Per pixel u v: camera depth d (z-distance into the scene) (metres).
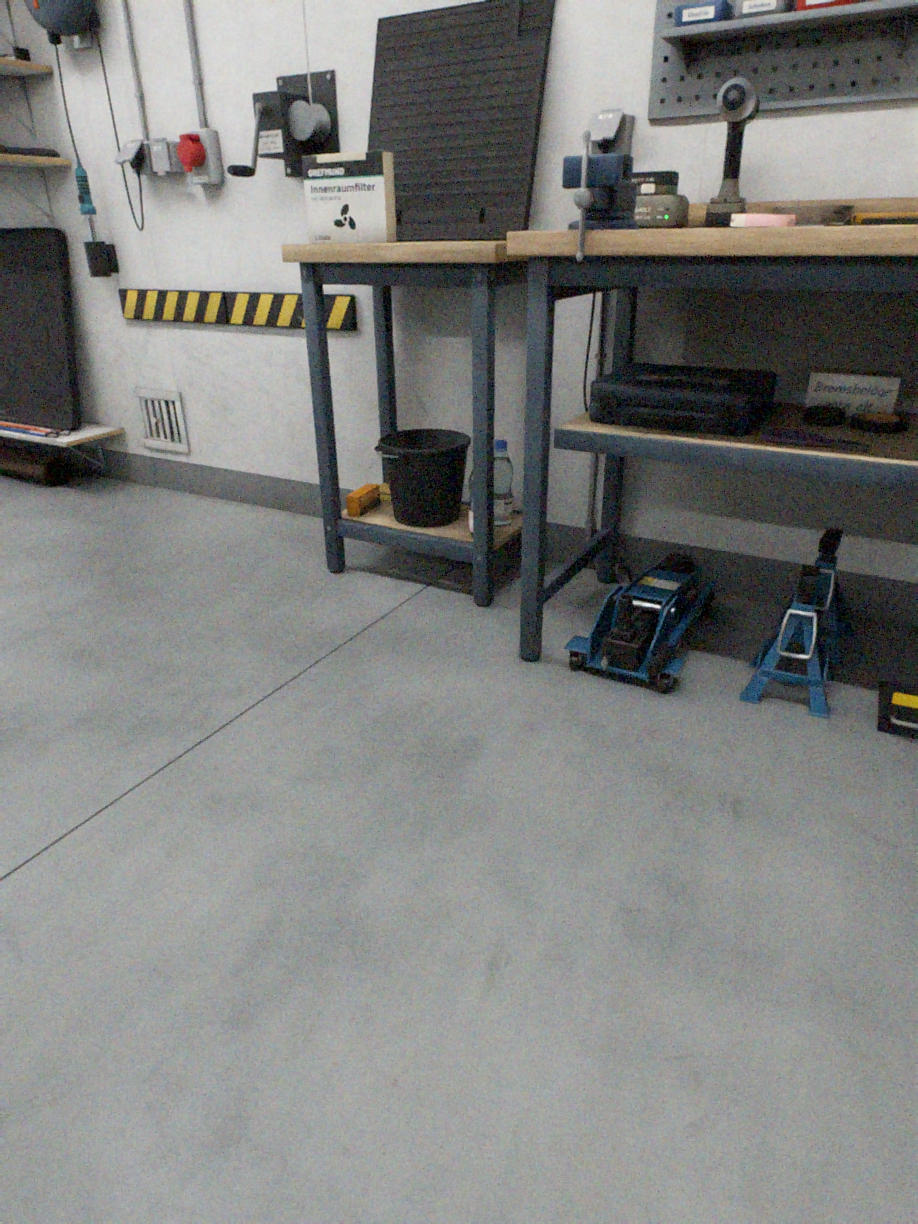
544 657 1.807
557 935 1.095
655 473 2.067
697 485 2.025
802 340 1.779
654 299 1.902
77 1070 0.928
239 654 1.842
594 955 1.063
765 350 1.824
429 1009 0.993
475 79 1.853
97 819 1.327
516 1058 0.933
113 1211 0.793
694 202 1.779
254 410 2.677
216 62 2.240
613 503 2.073
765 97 1.628
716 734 1.522
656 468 2.061
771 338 1.808
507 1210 0.788
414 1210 0.790
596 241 1.336
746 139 1.684
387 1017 0.984
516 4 1.782
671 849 1.243
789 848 1.241
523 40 1.786
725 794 1.361
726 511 2.013
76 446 3.236
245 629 1.958
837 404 1.665
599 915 1.125
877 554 1.875
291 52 2.117
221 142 2.333
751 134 1.677
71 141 2.619
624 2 1.698
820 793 1.359
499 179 1.859
